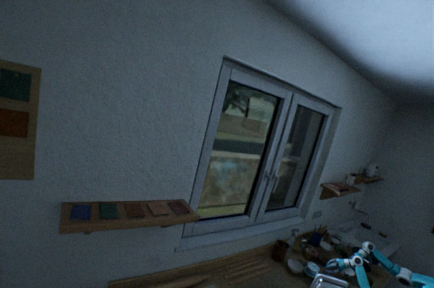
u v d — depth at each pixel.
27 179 0.712
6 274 0.770
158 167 0.996
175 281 1.148
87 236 0.900
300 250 1.809
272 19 1.097
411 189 2.281
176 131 0.993
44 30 0.634
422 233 2.170
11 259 0.764
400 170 2.384
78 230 0.698
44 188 0.759
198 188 1.223
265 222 1.723
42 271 0.836
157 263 1.156
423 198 2.190
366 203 2.656
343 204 2.384
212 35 0.948
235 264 1.465
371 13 0.869
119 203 0.918
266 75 1.282
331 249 1.846
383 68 1.456
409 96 1.975
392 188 2.432
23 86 0.631
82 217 0.741
